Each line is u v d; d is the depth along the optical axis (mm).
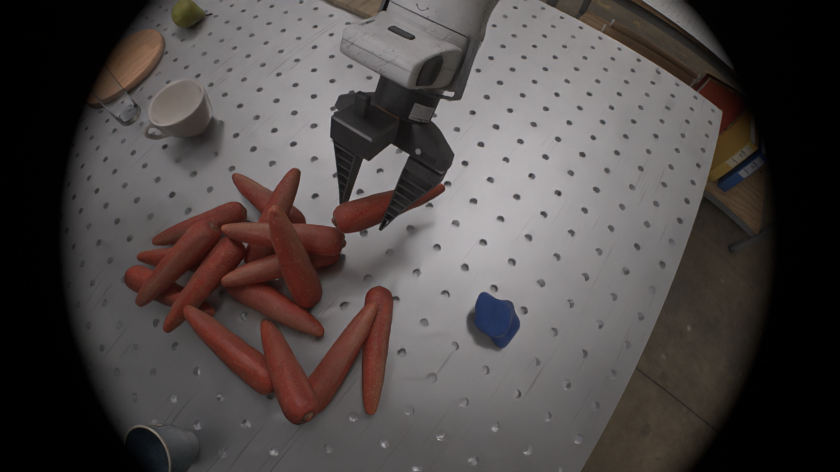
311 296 399
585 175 519
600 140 547
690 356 1276
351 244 465
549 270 458
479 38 245
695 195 514
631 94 594
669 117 578
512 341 422
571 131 552
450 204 493
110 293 426
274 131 546
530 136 544
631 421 1182
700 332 1315
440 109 560
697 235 1493
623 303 443
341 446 371
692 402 1202
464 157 525
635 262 466
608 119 566
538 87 588
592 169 524
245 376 358
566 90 588
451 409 390
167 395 381
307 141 529
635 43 1595
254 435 370
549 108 569
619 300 444
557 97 580
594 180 516
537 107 569
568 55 627
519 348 418
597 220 490
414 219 482
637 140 551
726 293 1383
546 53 625
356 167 362
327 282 444
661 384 1234
